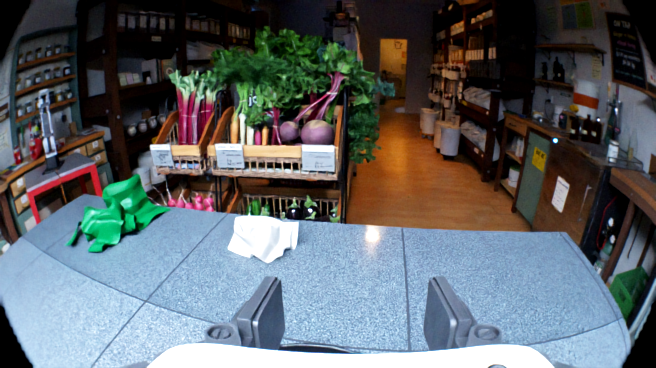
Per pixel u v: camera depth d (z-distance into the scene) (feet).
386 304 1.512
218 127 3.745
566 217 4.773
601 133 5.192
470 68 10.552
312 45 5.451
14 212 3.398
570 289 1.386
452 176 11.218
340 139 3.582
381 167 12.231
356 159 3.931
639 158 3.647
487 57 9.206
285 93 3.464
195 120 3.990
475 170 11.891
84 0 5.090
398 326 1.357
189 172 3.758
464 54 12.359
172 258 1.864
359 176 11.269
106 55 5.791
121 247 1.929
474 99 11.479
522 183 7.651
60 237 1.937
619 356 0.661
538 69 8.505
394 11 23.204
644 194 2.450
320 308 1.498
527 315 1.287
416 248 2.003
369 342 1.272
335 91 3.601
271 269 1.811
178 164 3.844
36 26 3.729
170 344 1.184
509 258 1.800
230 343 0.273
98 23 6.520
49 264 1.552
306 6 24.080
